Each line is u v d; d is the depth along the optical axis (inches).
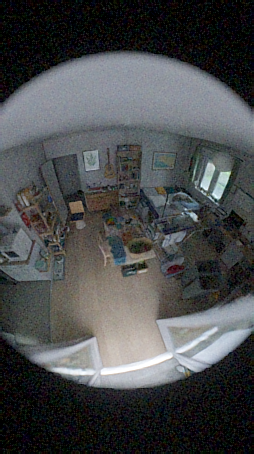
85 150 114.63
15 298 65.34
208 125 21.01
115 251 69.71
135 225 96.26
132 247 80.58
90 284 86.93
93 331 58.44
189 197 153.95
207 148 108.50
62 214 135.29
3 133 11.84
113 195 145.60
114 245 73.14
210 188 126.72
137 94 9.82
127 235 90.46
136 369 36.66
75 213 130.02
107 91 8.70
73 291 81.02
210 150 104.80
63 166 168.56
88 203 143.82
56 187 122.93
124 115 26.03
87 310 70.33
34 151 80.00
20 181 62.79
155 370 34.68
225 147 84.06
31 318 56.57
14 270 64.37
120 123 48.72
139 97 10.94
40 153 92.46
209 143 102.67
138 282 88.87
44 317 60.30
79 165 124.20
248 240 78.76
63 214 139.15
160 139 123.54
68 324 60.06
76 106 13.01
